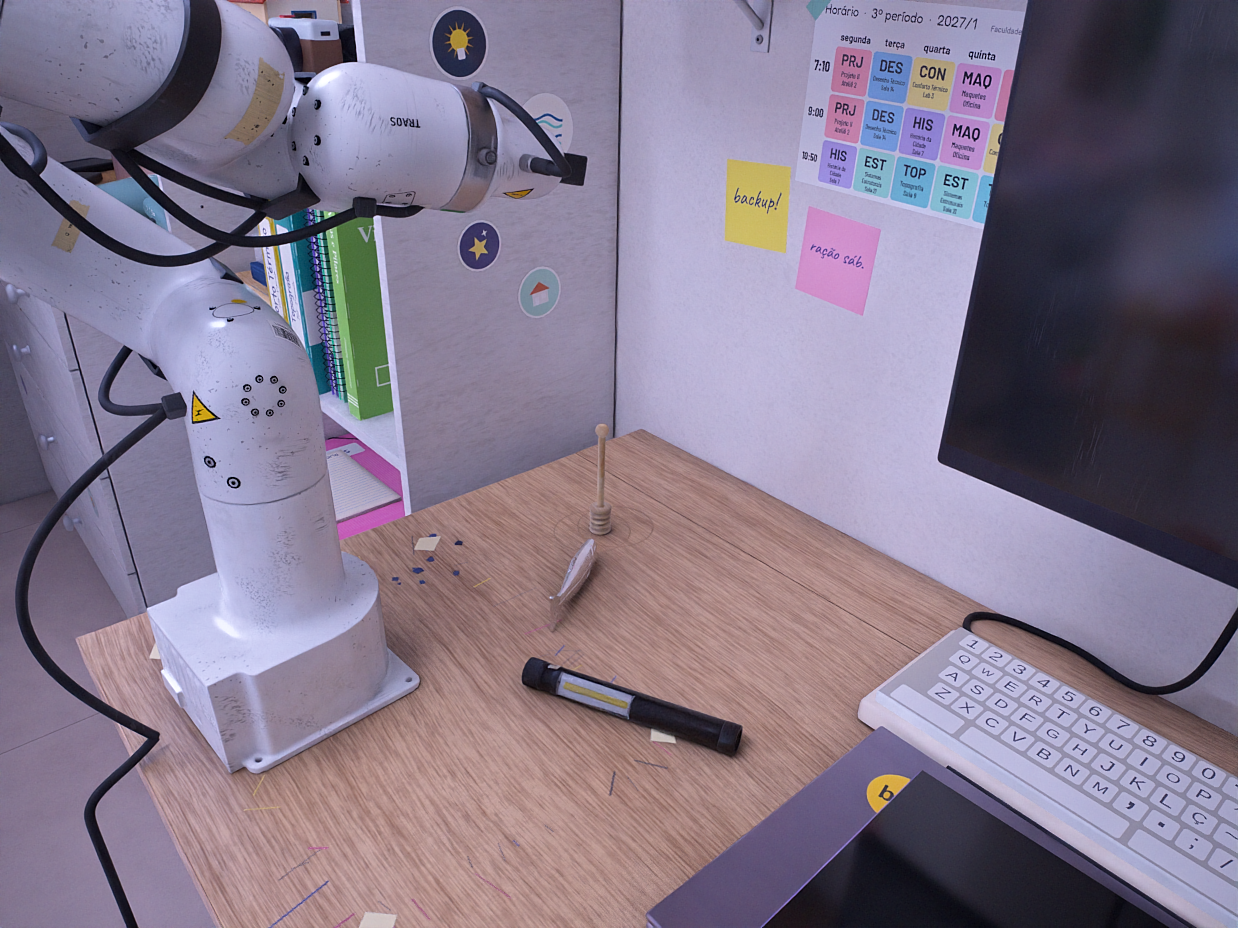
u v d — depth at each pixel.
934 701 0.611
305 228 0.518
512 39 0.806
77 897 1.291
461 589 0.760
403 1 0.729
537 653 0.690
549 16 0.823
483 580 0.772
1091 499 0.483
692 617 0.734
